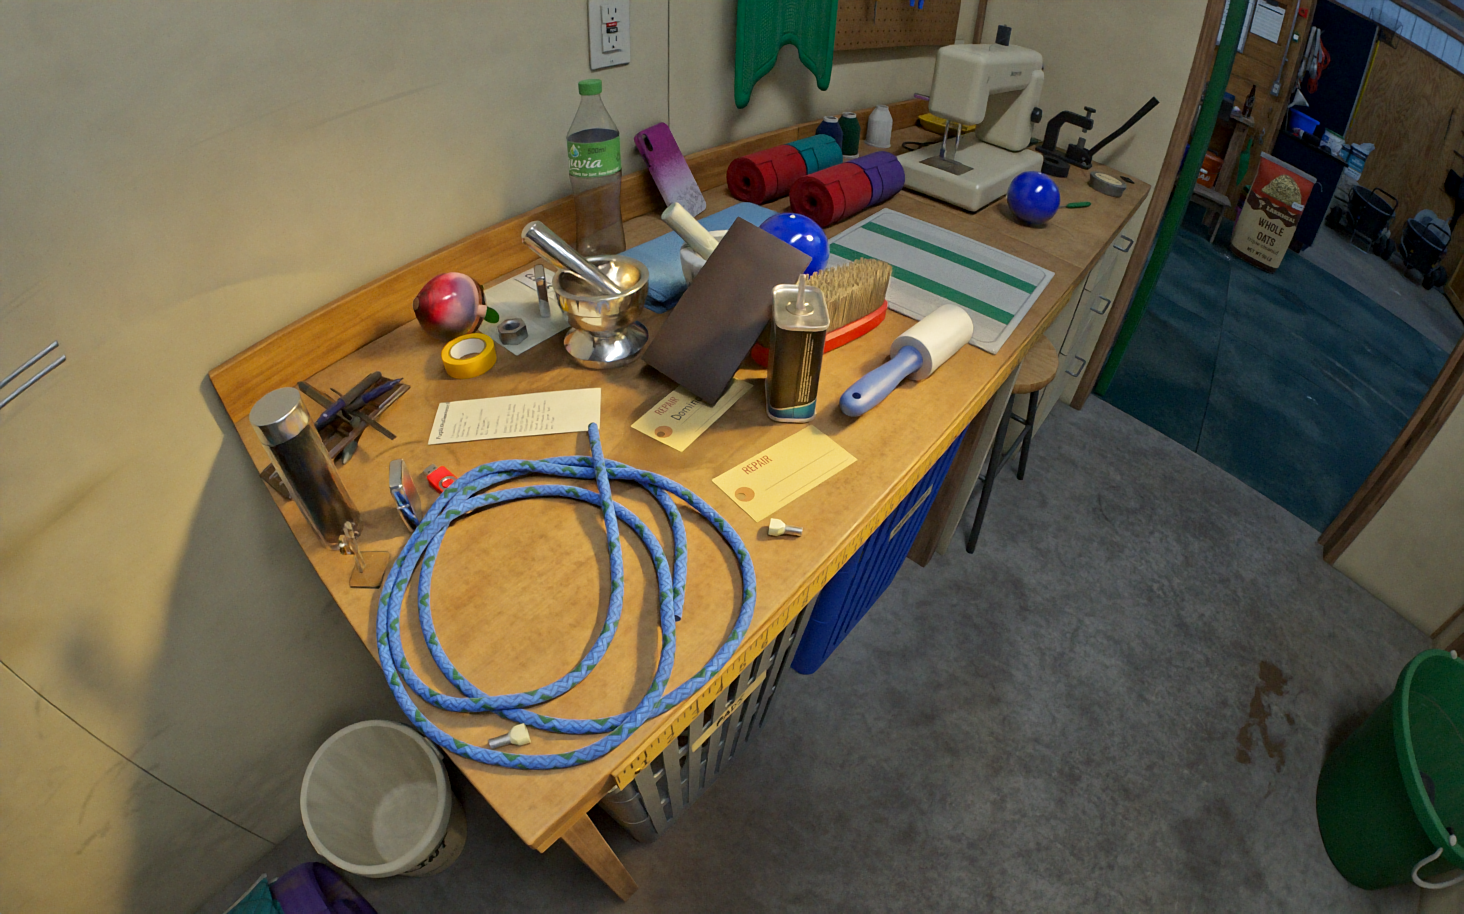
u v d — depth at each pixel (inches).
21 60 8.81
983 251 35.94
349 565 18.62
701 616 18.24
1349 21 101.26
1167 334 93.86
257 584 28.15
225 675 28.16
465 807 41.12
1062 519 63.56
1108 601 56.21
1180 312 100.47
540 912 36.33
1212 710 47.32
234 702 29.27
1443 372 41.20
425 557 18.61
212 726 28.31
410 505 18.88
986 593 56.84
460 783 42.40
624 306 24.21
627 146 34.27
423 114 23.90
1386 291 139.73
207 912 30.73
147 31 12.41
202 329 20.51
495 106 26.50
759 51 34.70
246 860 33.80
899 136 53.55
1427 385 97.57
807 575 19.42
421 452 22.38
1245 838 38.31
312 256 23.34
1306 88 125.04
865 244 35.21
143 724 23.97
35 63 9.36
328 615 33.22
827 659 51.86
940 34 51.23
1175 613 55.08
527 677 16.53
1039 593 56.88
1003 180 41.44
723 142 40.11
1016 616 55.07
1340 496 68.20
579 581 18.86
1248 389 84.75
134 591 21.78
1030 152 46.92
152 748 24.81
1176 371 85.92
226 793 30.61
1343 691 47.06
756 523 20.74
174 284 18.57
